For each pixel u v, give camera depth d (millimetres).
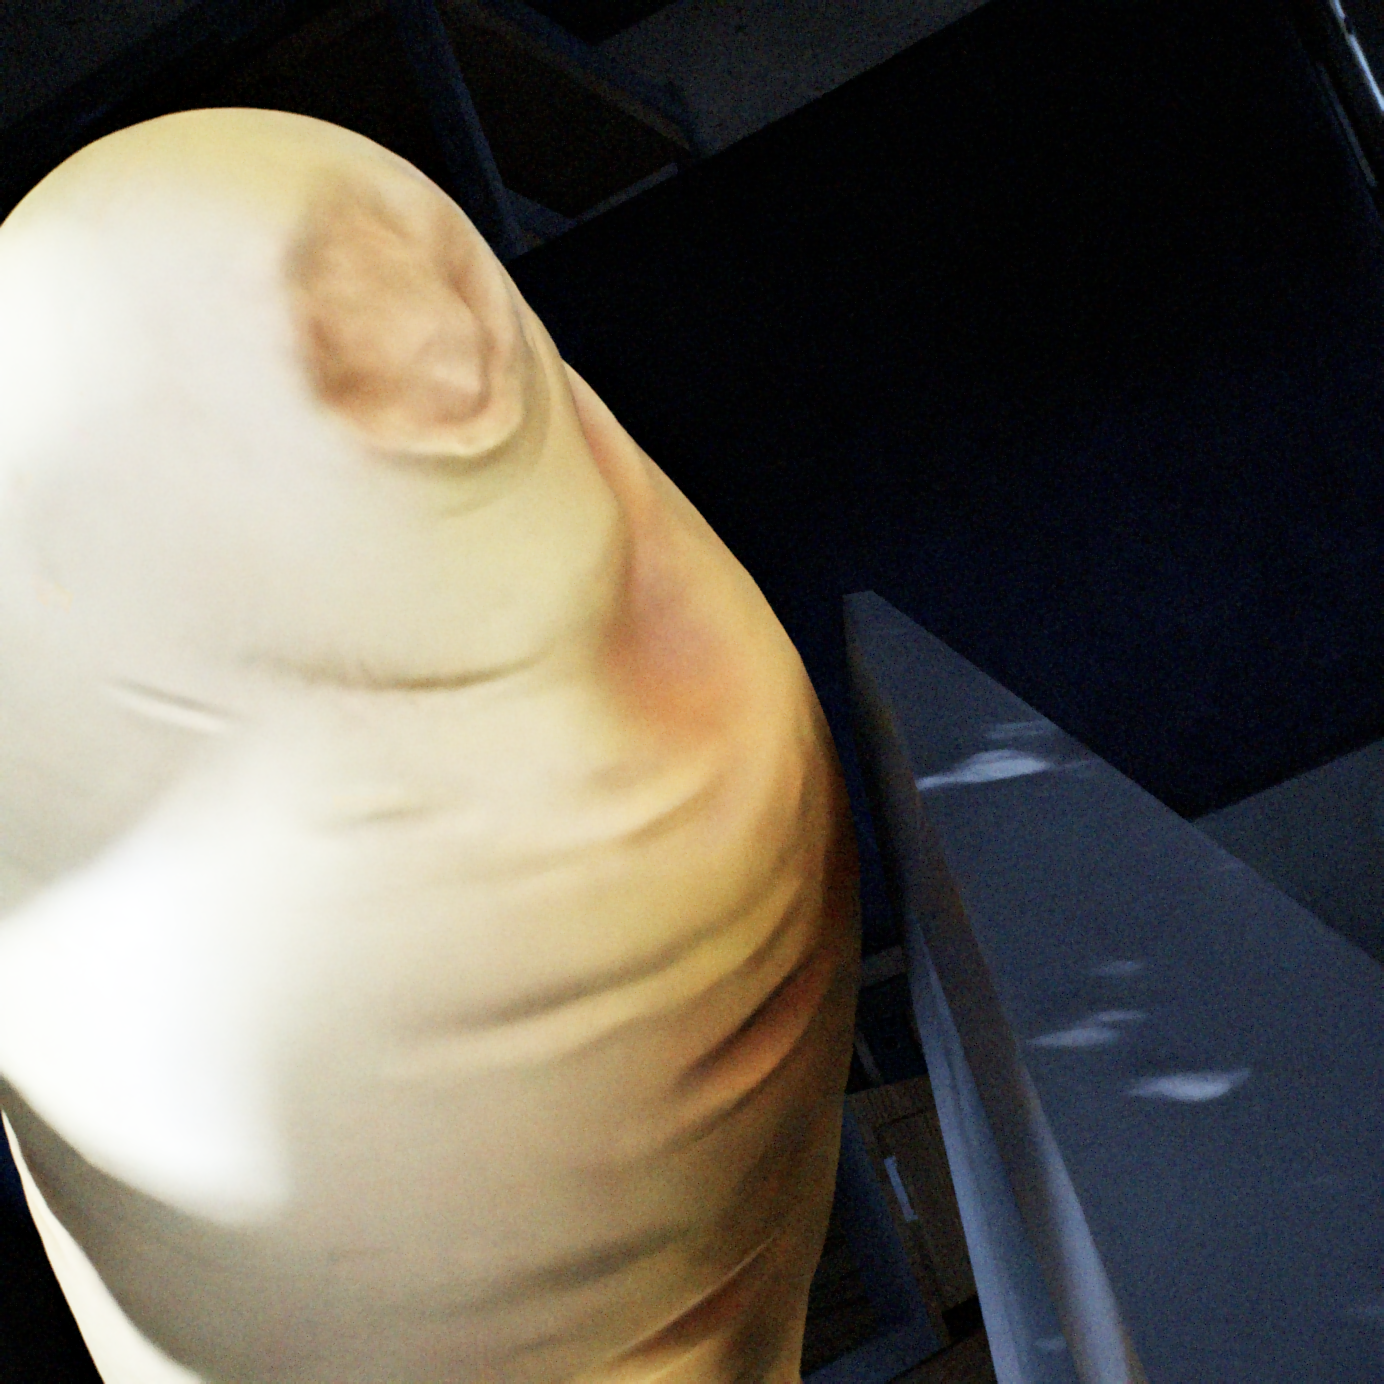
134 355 102
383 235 110
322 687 104
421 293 110
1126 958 94
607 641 114
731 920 113
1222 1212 80
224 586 102
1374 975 90
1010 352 673
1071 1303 87
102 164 108
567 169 1926
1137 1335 75
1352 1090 85
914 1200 1464
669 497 123
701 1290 121
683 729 114
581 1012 109
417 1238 111
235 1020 107
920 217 678
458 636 107
